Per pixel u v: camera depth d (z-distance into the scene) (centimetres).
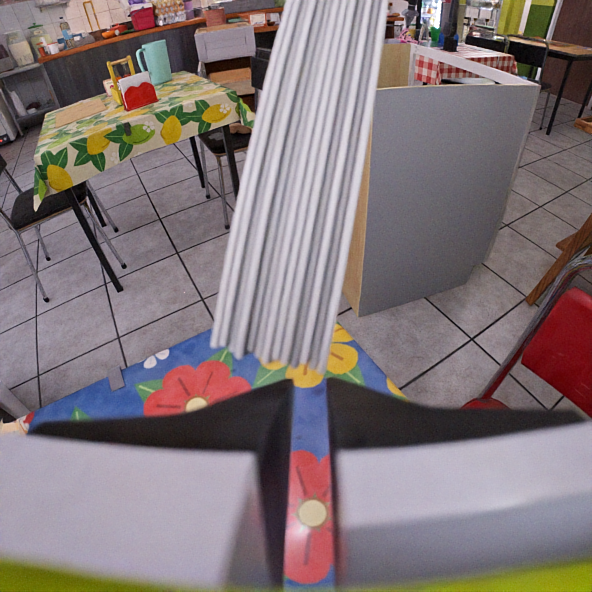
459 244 129.4
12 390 123.6
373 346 131.8
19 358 135.3
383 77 146.8
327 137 8.5
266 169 8.8
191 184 229.9
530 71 312.5
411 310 142.7
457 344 129.5
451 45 185.3
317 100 8.5
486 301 143.3
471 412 5.1
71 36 257.1
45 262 183.2
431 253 127.7
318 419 36.0
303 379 39.5
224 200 177.4
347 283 142.5
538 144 260.9
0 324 150.6
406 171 98.4
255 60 164.2
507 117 94.2
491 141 99.2
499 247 167.4
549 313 45.9
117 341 140.0
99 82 288.0
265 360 8.6
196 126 128.4
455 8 169.9
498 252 164.8
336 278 8.4
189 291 158.1
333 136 8.6
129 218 206.6
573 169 229.3
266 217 8.6
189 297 155.4
